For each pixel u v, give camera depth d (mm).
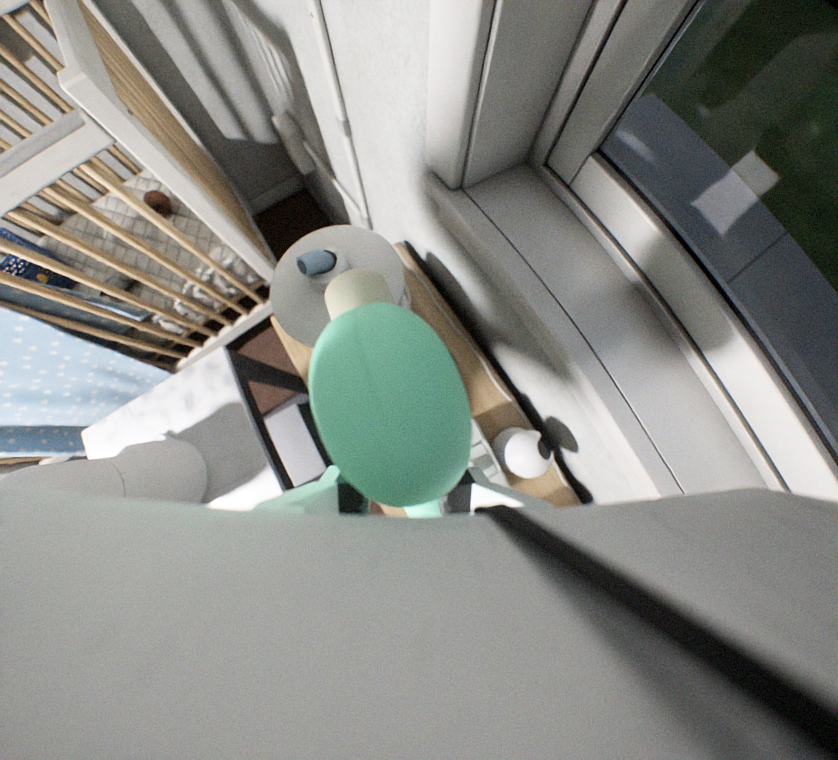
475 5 129
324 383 54
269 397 1145
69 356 573
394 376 51
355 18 236
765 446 220
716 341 219
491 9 132
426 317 509
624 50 155
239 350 1178
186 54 657
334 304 85
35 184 314
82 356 597
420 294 517
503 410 483
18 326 445
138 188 774
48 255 675
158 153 375
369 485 55
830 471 179
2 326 425
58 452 741
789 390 190
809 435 184
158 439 441
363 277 83
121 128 322
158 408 460
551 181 278
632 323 259
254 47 614
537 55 170
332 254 251
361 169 513
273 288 277
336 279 84
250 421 458
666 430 241
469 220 276
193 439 451
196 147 747
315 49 349
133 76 499
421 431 51
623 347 254
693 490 231
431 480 55
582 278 266
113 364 686
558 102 215
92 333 572
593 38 162
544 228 275
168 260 559
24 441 659
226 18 638
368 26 229
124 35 558
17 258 686
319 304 263
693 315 227
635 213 223
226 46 691
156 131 449
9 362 485
